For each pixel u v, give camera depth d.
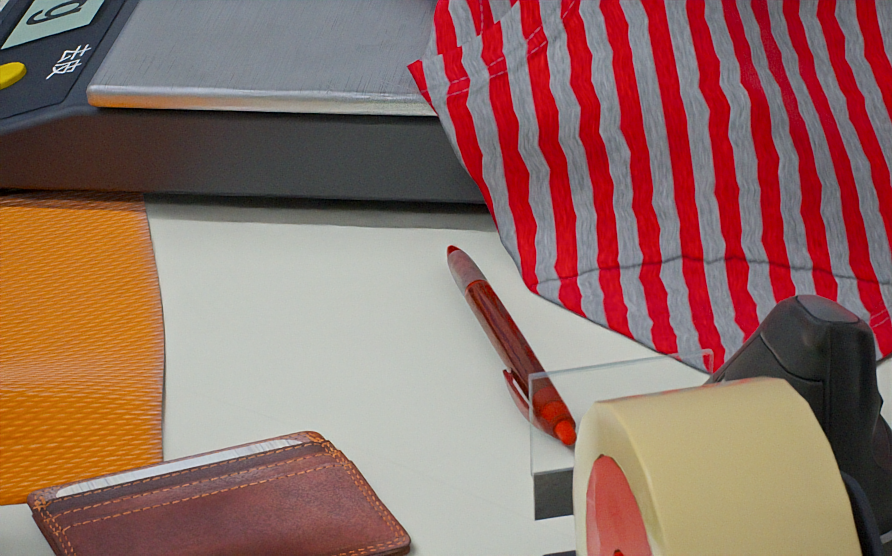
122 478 0.802
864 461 0.745
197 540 0.766
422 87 0.936
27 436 0.831
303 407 0.851
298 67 0.960
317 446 0.820
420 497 0.800
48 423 0.835
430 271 0.934
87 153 0.971
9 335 0.897
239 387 0.864
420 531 0.784
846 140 0.933
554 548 0.773
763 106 0.920
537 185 0.934
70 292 0.925
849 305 0.897
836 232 0.918
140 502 0.785
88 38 1.032
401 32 0.988
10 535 0.788
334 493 0.791
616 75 0.927
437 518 0.790
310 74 0.954
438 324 0.899
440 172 0.956
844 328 0.725
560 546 0.774
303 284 0.928
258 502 0.785
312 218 0.975
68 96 0.976
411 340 0.889
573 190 0.932
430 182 0.959
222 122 0.957
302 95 0.941
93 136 0.967
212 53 0.975
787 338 0.739
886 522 0.757
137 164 0.971
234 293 0.923
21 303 0.918
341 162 0.959
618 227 0.928
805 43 0.958
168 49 0.979
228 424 0.843
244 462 0.810
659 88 0.924
